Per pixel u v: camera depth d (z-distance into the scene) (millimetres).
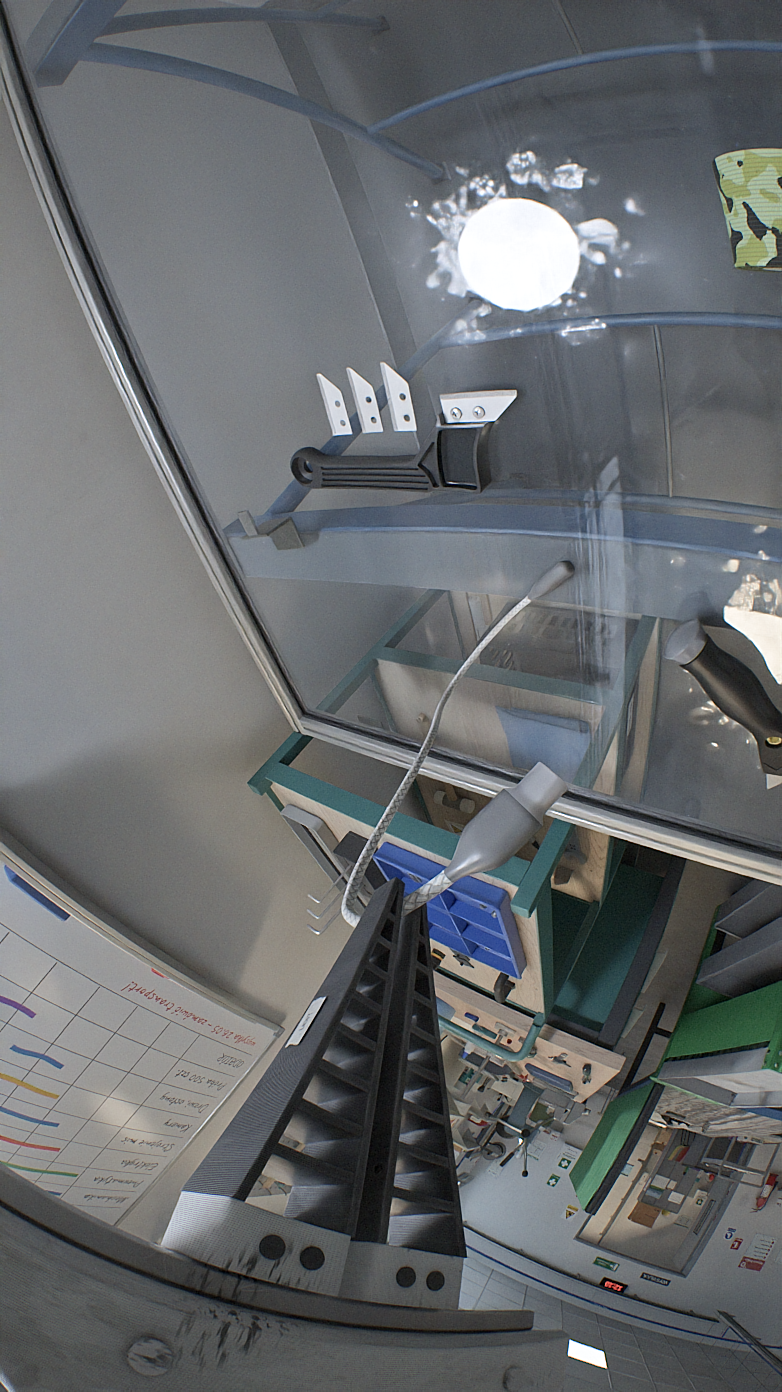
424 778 1214
